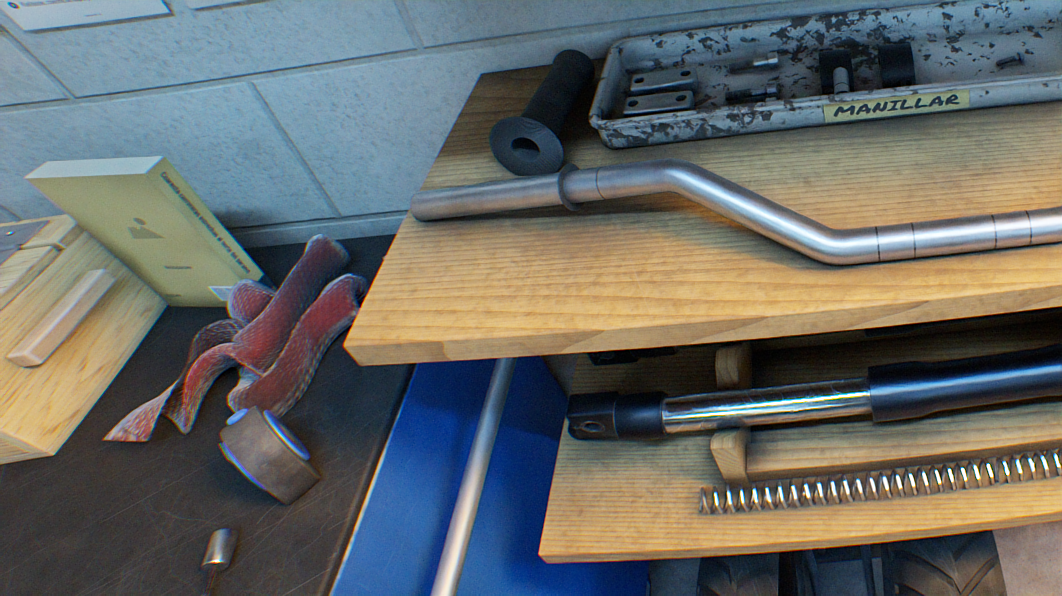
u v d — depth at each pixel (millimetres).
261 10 612
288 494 520
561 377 1011
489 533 726
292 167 733
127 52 624
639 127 556
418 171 751
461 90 691
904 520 682
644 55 649
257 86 663
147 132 685
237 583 482
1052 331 835
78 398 596
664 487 720
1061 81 565
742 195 463
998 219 458
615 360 777
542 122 548
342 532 511
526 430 853
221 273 656
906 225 460
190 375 576
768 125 567
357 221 791
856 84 610
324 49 645
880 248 454
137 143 693
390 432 592
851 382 699
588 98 629
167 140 694
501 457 781
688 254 483
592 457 749
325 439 573
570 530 688
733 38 647
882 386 684
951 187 515
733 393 701
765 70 635
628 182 471
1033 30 657
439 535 636
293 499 525
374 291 473
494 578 719
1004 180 517
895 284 454
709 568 838
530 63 679
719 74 636
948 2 649
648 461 743
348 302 650
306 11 618
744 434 723
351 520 521
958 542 813
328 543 504
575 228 508
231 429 508
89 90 647
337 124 702
